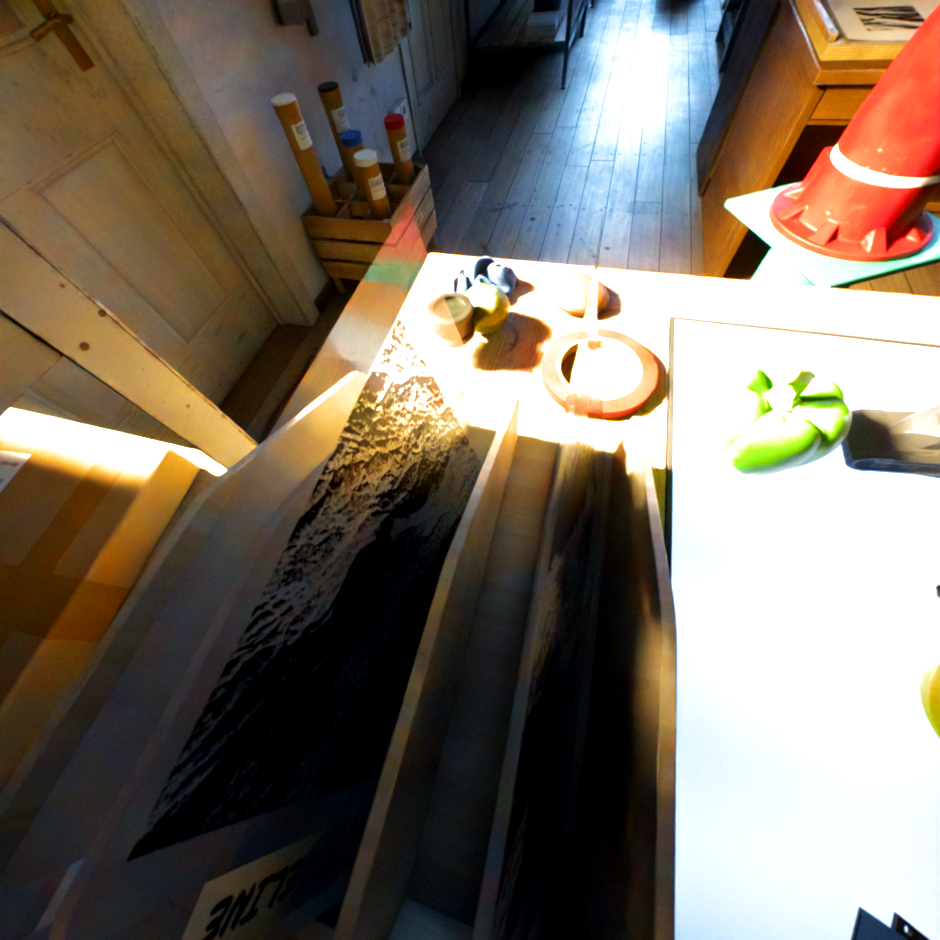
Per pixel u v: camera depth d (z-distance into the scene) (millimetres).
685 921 206
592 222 2033
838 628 266
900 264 539
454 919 204
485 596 285
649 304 440
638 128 2505
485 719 248
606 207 2096
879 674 252
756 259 1778
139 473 353
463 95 3021
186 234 1344
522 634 271
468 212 2183
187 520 190
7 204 917
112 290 1156
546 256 1922
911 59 426
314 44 1525
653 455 344
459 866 215
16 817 143
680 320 423
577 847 209
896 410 315
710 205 1864
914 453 294
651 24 3456
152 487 352
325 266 1779
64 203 1019
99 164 1076
